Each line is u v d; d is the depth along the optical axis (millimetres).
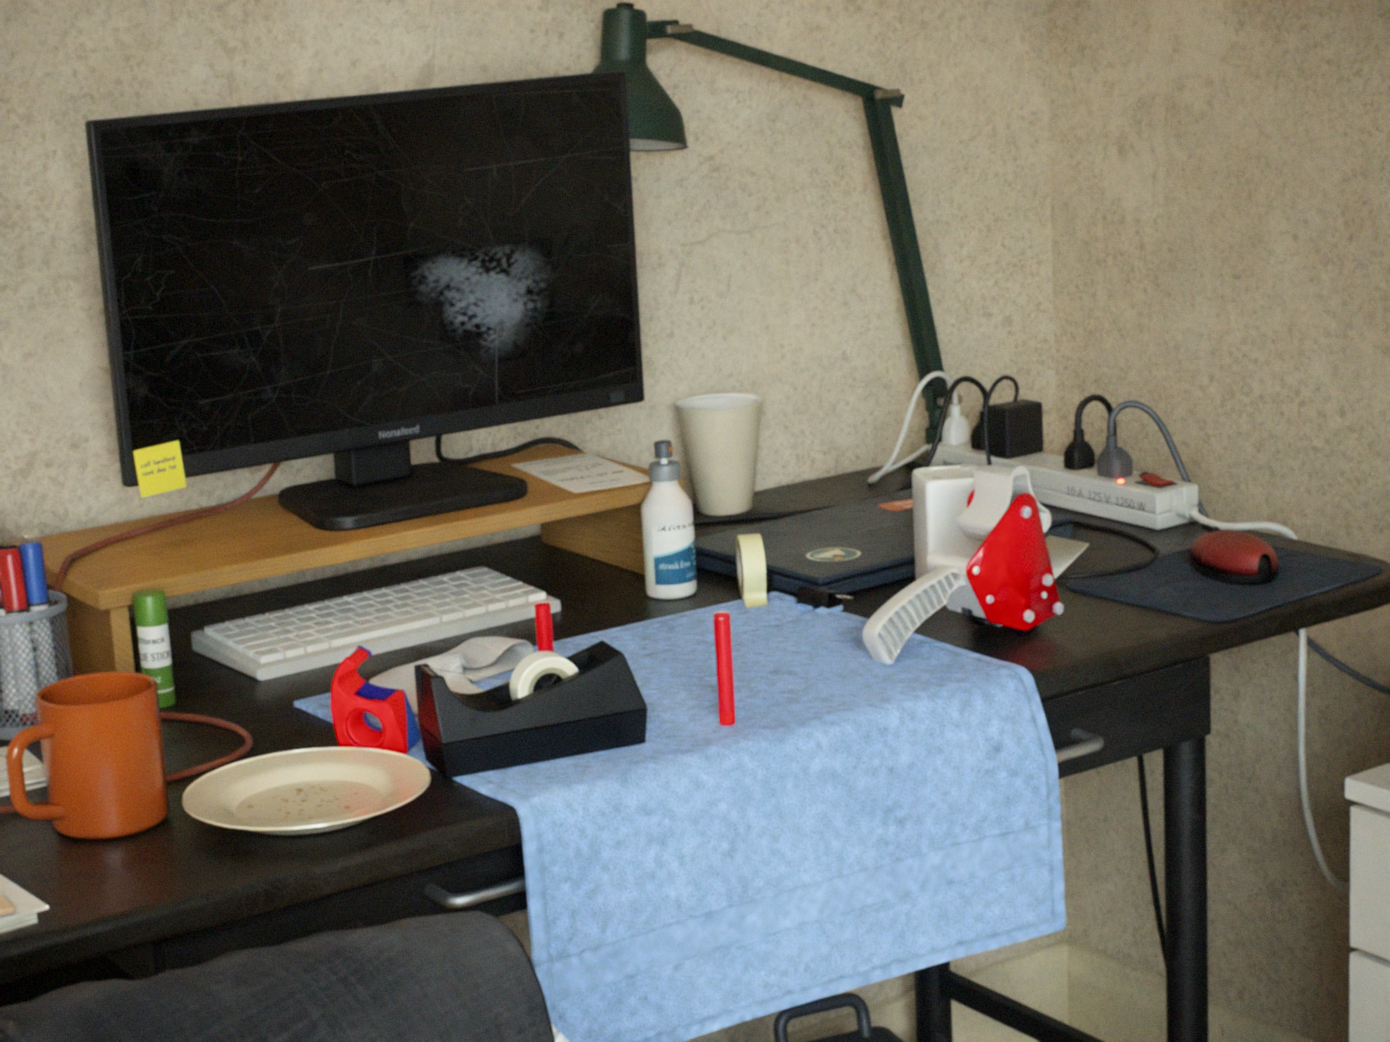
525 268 2357
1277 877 2805
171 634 2298
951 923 2008
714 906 1892
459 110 2296
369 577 2459
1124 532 2454
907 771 1971
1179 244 2763
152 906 1659
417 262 2299
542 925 1812
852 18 2731
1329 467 2641
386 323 2294
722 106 2658
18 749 1746
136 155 2149
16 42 2246
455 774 1854
